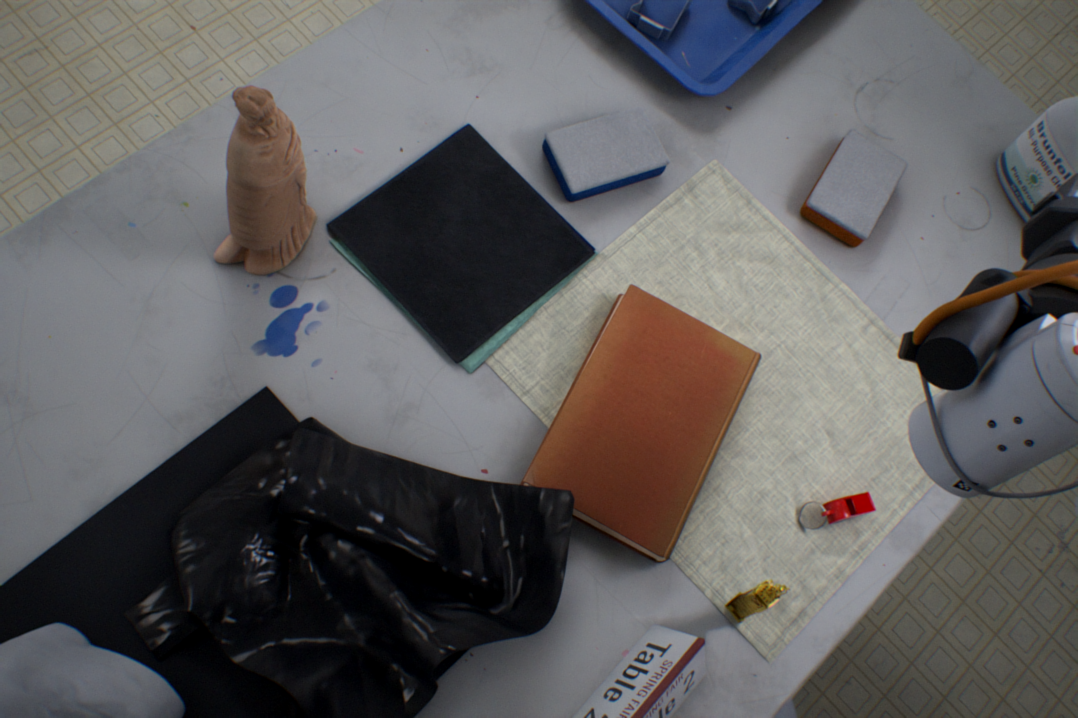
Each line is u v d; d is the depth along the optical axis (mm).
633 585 940
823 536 987
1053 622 1801
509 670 896
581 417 958
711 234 1083
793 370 1044
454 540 903
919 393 1059
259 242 920
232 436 921
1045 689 1756
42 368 916
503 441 966
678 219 1082
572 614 922
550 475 934
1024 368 596
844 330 1070
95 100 1830
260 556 869
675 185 1097
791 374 1042
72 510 880
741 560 965
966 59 1228
